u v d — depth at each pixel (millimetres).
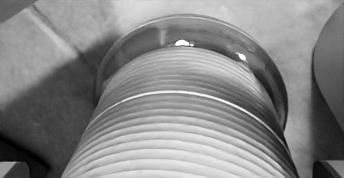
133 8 171
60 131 211
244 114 102
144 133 89
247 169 80
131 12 172
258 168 82
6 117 215
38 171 215
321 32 152
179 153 80
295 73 168
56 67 193
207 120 93
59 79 196
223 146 85
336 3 152
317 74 154
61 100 201
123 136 91
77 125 207
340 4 151
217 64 127
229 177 75
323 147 180
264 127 103
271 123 111
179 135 87
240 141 89
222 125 92
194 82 112
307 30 159
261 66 141
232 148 85
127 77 130
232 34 143
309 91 170
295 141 182
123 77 133
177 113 96
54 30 189
